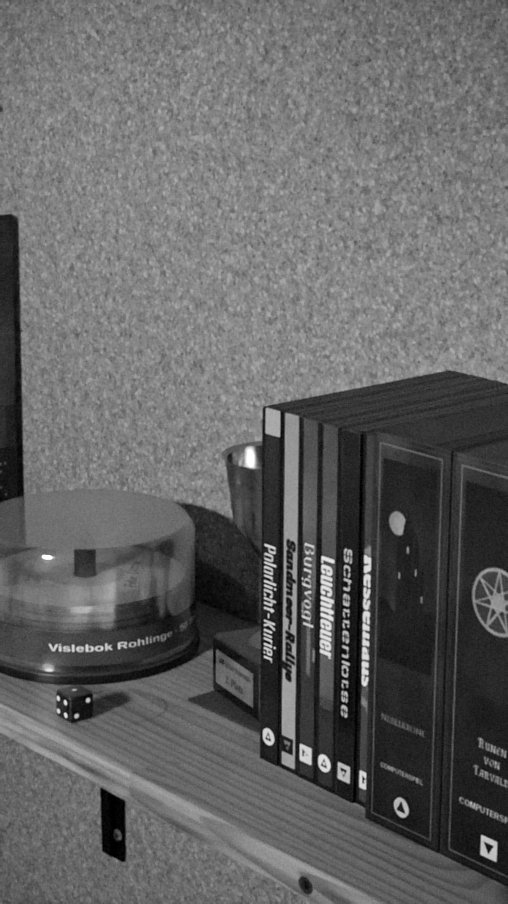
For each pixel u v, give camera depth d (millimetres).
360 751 965
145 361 1276
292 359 1164
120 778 1015
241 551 1231
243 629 1114
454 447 878
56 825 1454
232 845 950
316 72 1108
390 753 936
